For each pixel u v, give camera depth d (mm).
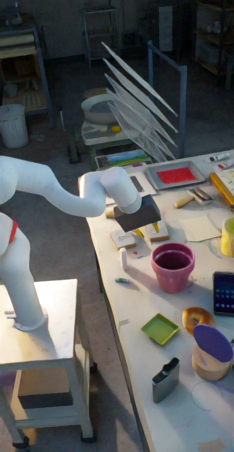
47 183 1062
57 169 3627
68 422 1544
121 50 6646
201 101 4711
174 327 1166
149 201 1181
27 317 1358
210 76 5433
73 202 1058
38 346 1329
